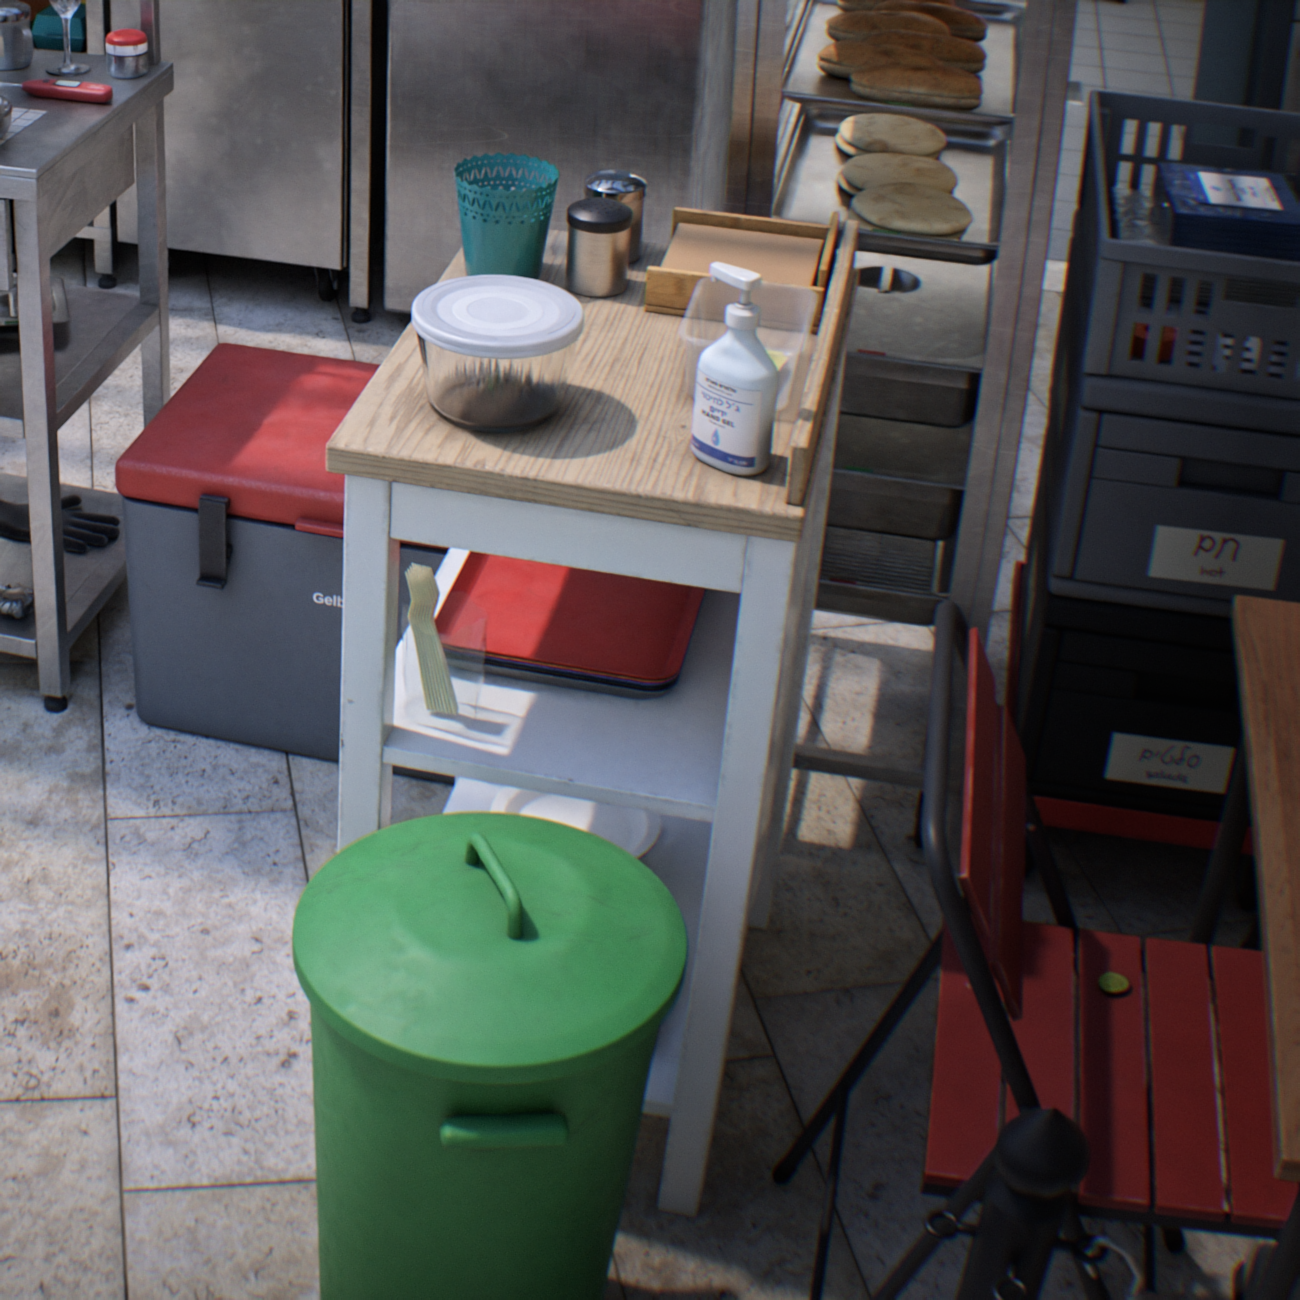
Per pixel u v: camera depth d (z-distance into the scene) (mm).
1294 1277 1393
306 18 4277
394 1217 1850
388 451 2013
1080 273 2724
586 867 1907
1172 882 2699
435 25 4171
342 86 4304
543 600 2364
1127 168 5238
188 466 2981
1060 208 4992
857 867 2788
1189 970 1910
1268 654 1901
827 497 2451
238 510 2956
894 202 2597
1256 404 2362
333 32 4266
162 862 2869
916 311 2717
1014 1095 1625
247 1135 2388
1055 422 2816
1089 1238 1157
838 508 2693
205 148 4464
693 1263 2169
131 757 3097
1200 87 4461
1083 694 2569
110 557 3391
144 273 3377
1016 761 1905
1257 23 4322
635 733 2158
